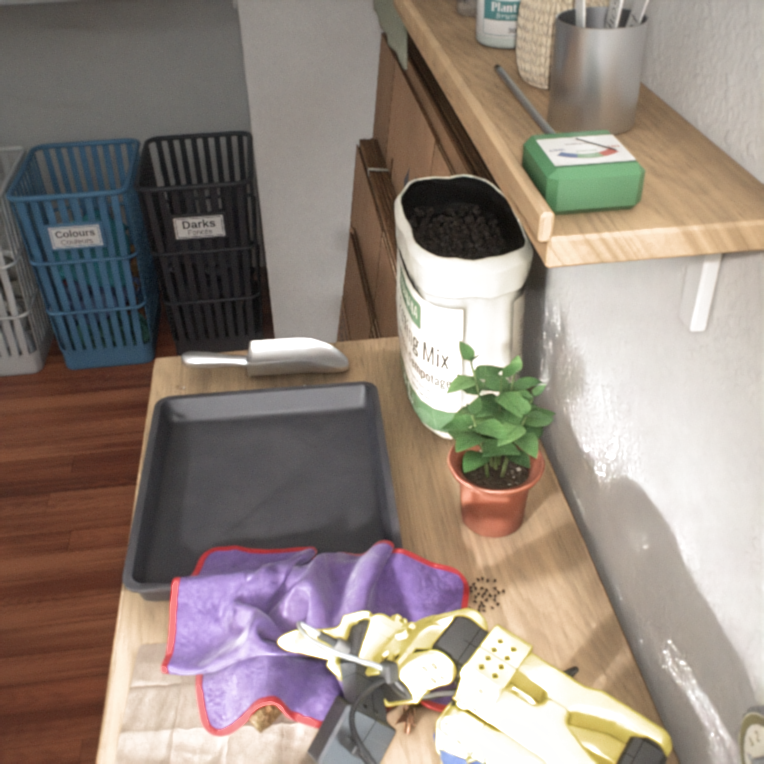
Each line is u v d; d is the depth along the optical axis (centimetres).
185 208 275.0
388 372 118.5
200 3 261.0
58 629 185.2
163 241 258.5
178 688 79.1
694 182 53.6
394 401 113.2
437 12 89.2
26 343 264.3
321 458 103.9
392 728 59.3
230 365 117.2
